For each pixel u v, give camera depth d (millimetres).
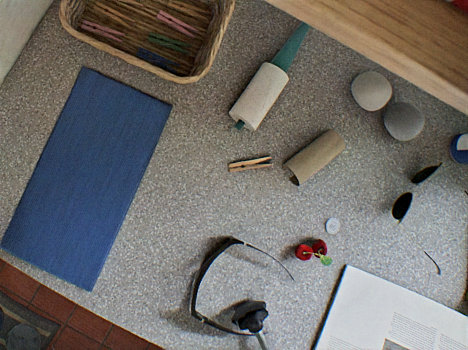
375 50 197
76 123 614
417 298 533
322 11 194
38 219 568
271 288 546
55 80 638
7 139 608
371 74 602
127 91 629
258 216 581
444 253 561
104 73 644
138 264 556
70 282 538
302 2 196
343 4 195
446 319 524
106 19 666
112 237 561
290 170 604
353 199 589
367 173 602
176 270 554
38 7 636
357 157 610
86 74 636
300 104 636
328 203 587
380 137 621
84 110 621
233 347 518
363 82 599
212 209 584
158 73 558
